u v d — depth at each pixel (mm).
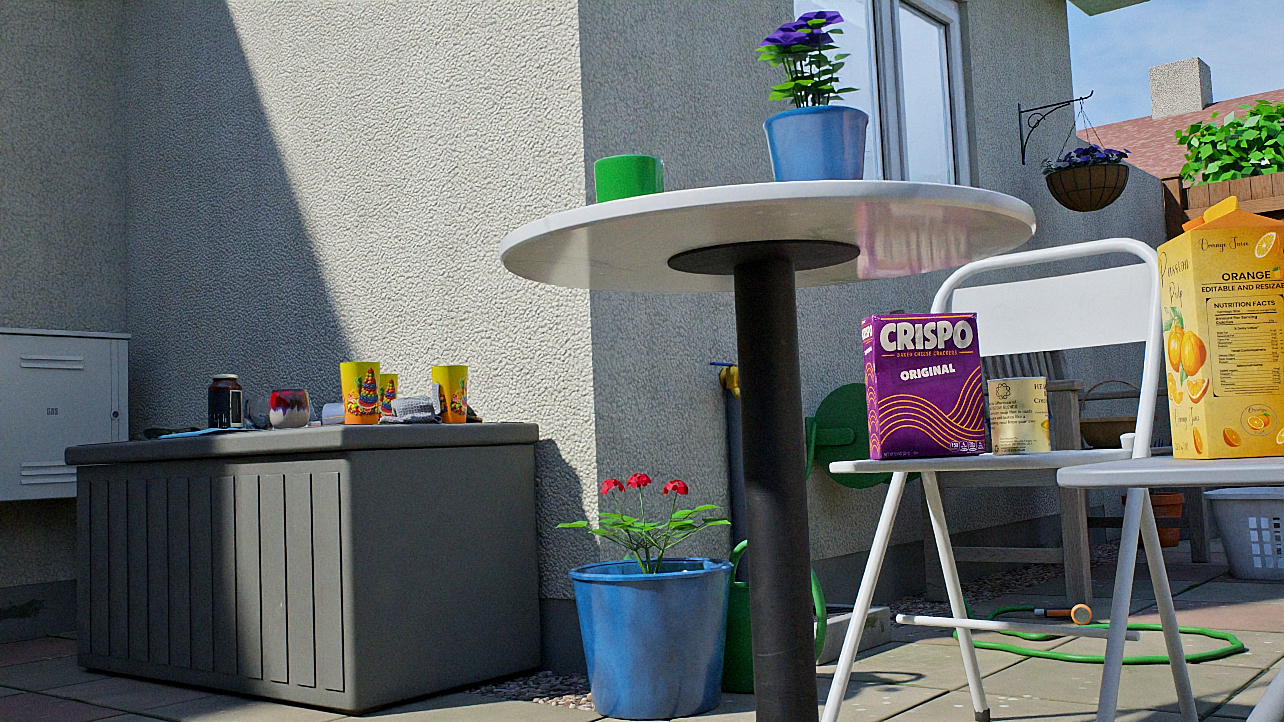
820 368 3417
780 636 1295
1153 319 1779
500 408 2830
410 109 3079
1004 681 2345
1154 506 4811
